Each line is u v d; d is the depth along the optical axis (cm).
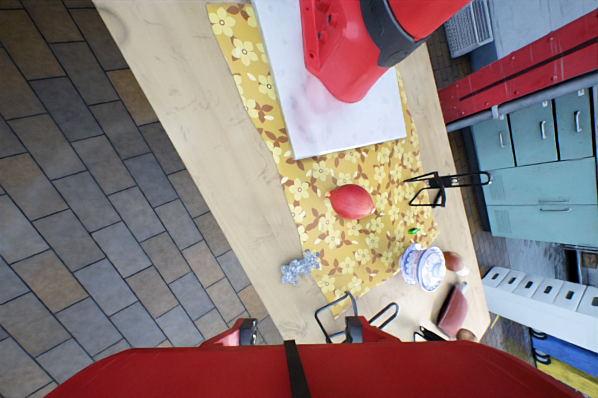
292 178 33.8
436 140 54.0
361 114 38.9
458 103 158.3
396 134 43.9
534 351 329.8
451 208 58.3
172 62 25.6
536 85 122.3
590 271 439.6
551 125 156.8
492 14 191.2
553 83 116.8
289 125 31.8
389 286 46.1
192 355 8.7
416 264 40.6
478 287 67.4
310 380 7.2
